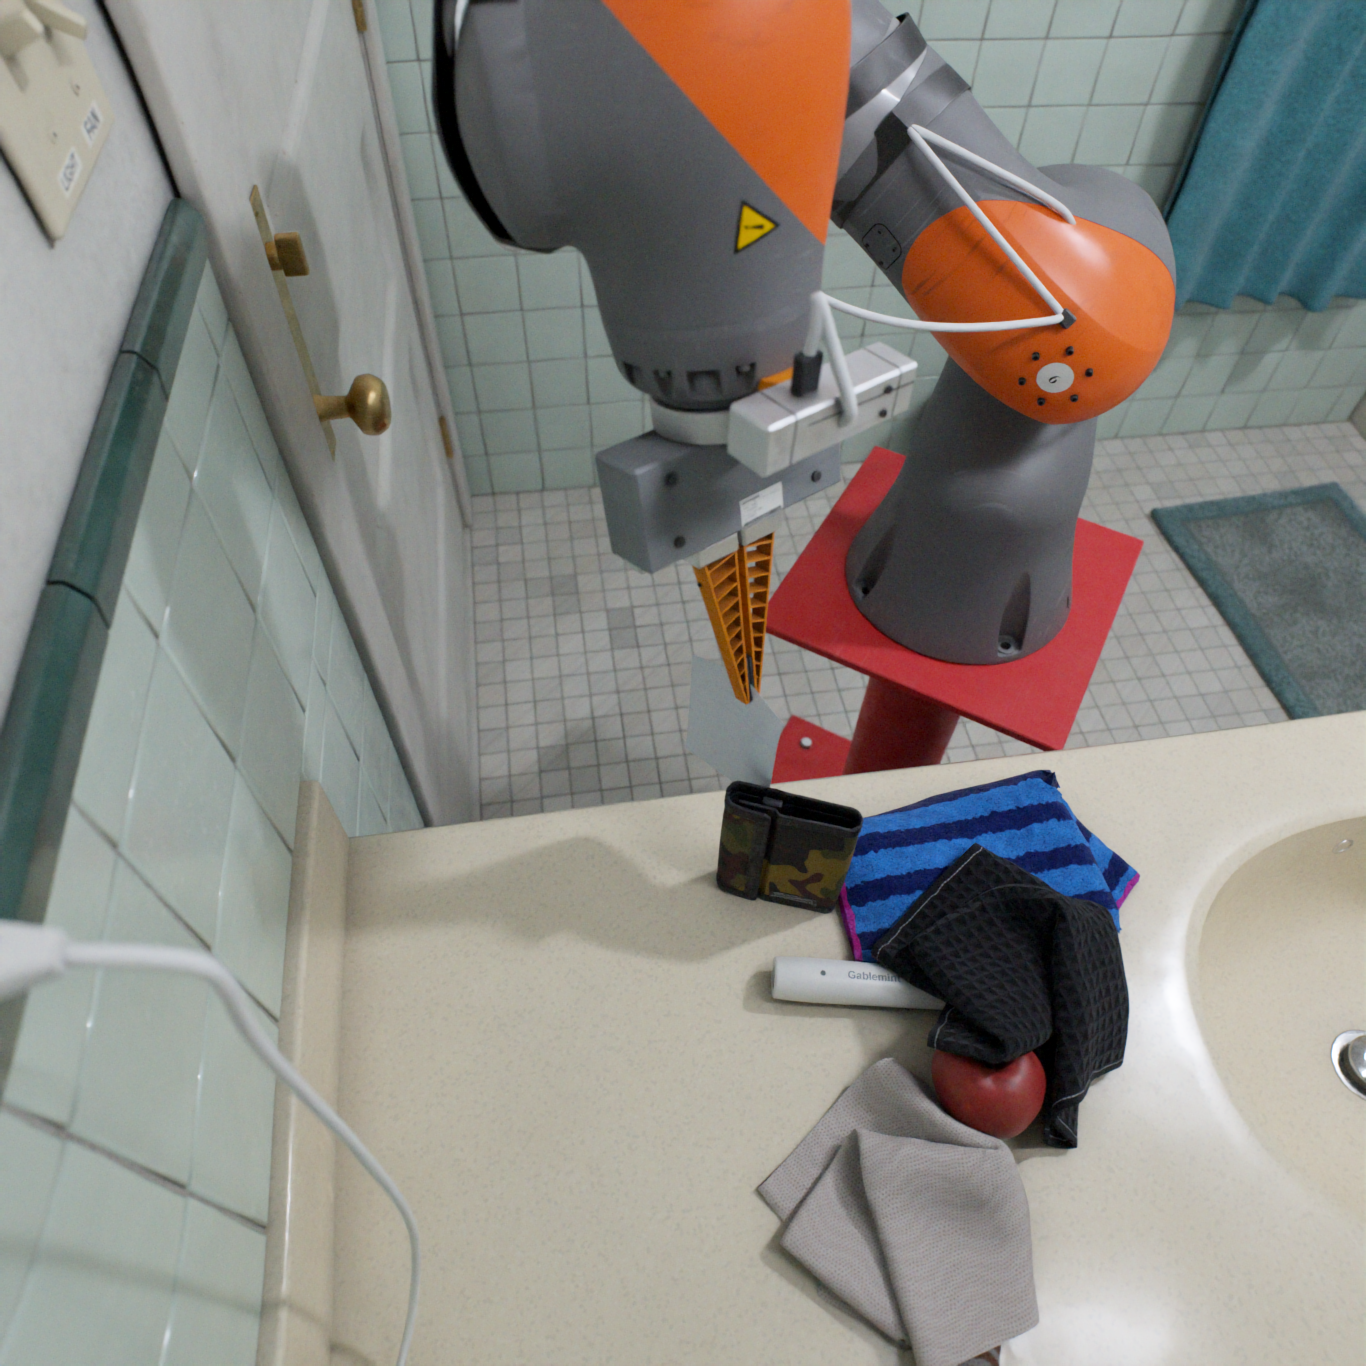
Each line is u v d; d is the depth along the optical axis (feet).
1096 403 2.498
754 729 2.052
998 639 3.406
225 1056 1.616
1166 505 7.308
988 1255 1.902
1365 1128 2.572
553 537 6.975
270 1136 1.773
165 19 1.744
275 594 2.206
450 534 6.164
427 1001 2.244
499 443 6.869
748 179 1.276
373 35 4.507
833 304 2.103
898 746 4.180
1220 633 6.570
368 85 4.655
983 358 2.495
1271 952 2.828
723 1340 1.860
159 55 1.698
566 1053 2.182
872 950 2.240
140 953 0.736
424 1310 1.876
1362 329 7.234
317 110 3.389
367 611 3.012
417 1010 2.231
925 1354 1.781
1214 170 5.677
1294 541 7.063
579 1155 2.057
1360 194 5.983
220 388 1.976
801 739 5.934
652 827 2.522
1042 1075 2.006
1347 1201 2.438
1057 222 2.331
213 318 1.972
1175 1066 2.189
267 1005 1.853
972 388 3.006
